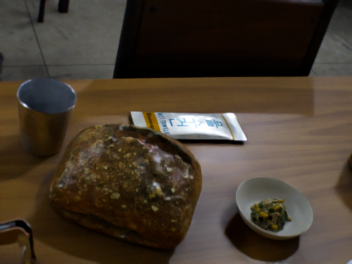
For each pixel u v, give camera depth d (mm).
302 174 796
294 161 815
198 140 800
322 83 1011
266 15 939
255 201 721
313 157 833
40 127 665
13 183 657
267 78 977
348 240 713
